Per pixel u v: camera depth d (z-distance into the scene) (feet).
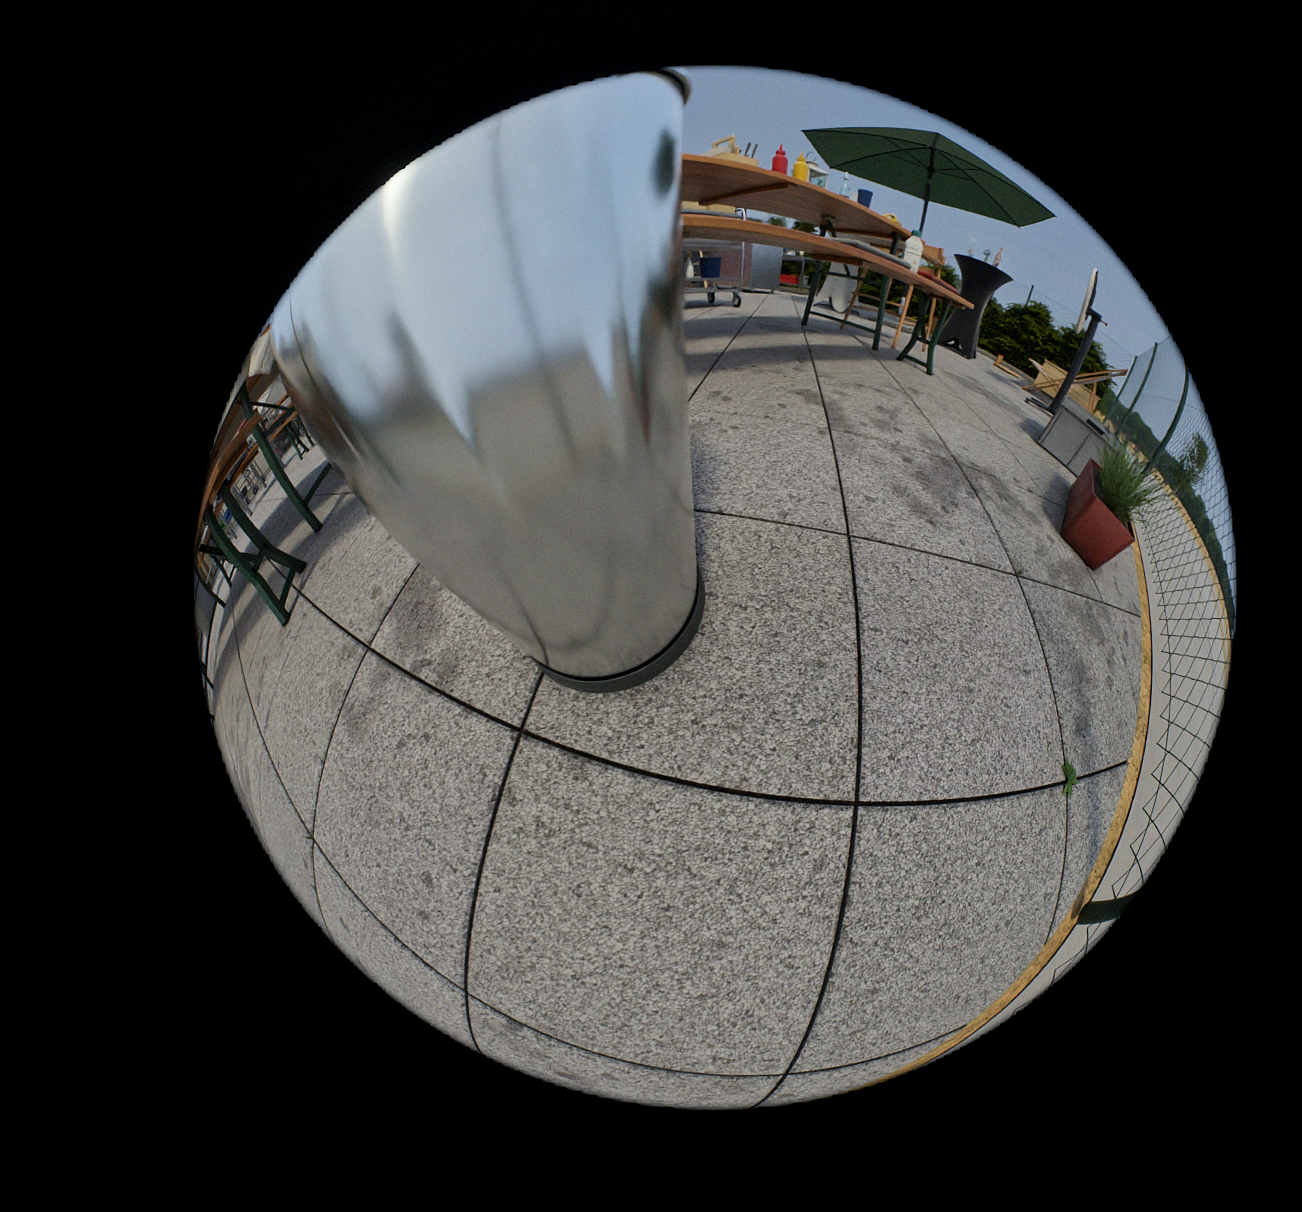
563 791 0.856
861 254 1.778
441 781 0.800
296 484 2.751
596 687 1.020
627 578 0.651
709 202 2.534
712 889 0.699
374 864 0.494
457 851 0.659
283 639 0.981
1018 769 0.826
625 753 0.947
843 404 2.605
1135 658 1.017
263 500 3.170
